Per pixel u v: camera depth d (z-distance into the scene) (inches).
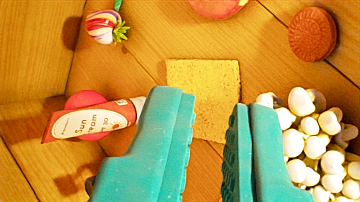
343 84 14.95
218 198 20.07
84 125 20.05
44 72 26.08
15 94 25.77
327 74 15.29
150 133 3.55
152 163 3.16
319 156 12.51
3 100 25.51
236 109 4.31
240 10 17.39
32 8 22.97
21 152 23.70
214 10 17.09
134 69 22.67
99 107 20.20
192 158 20.81
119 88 23.86
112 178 2.95
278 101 15.66
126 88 23.42
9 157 23.17
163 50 20.90
